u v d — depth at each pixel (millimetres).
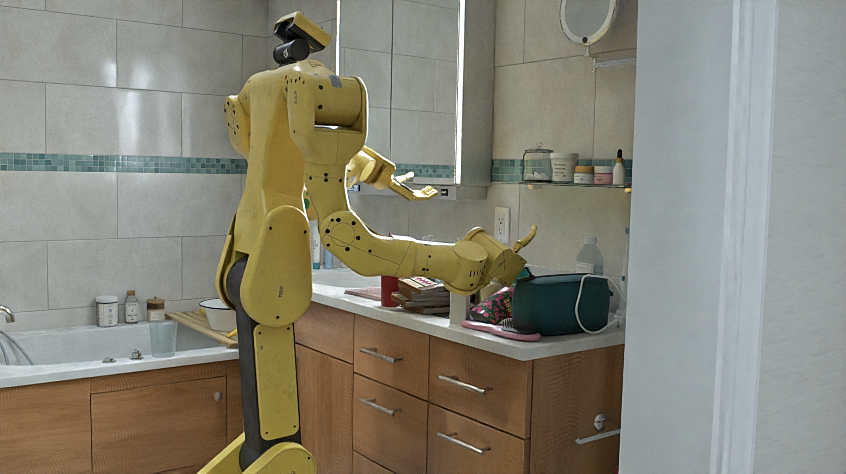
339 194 1616
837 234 1043
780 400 986
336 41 3434
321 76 1588
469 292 1727
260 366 1772
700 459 910
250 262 1701
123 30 3544
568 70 2376
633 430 987
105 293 3588
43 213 3403
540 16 2461
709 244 894
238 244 1828
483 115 2618
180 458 3042
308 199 2100
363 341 2333
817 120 988
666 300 943
